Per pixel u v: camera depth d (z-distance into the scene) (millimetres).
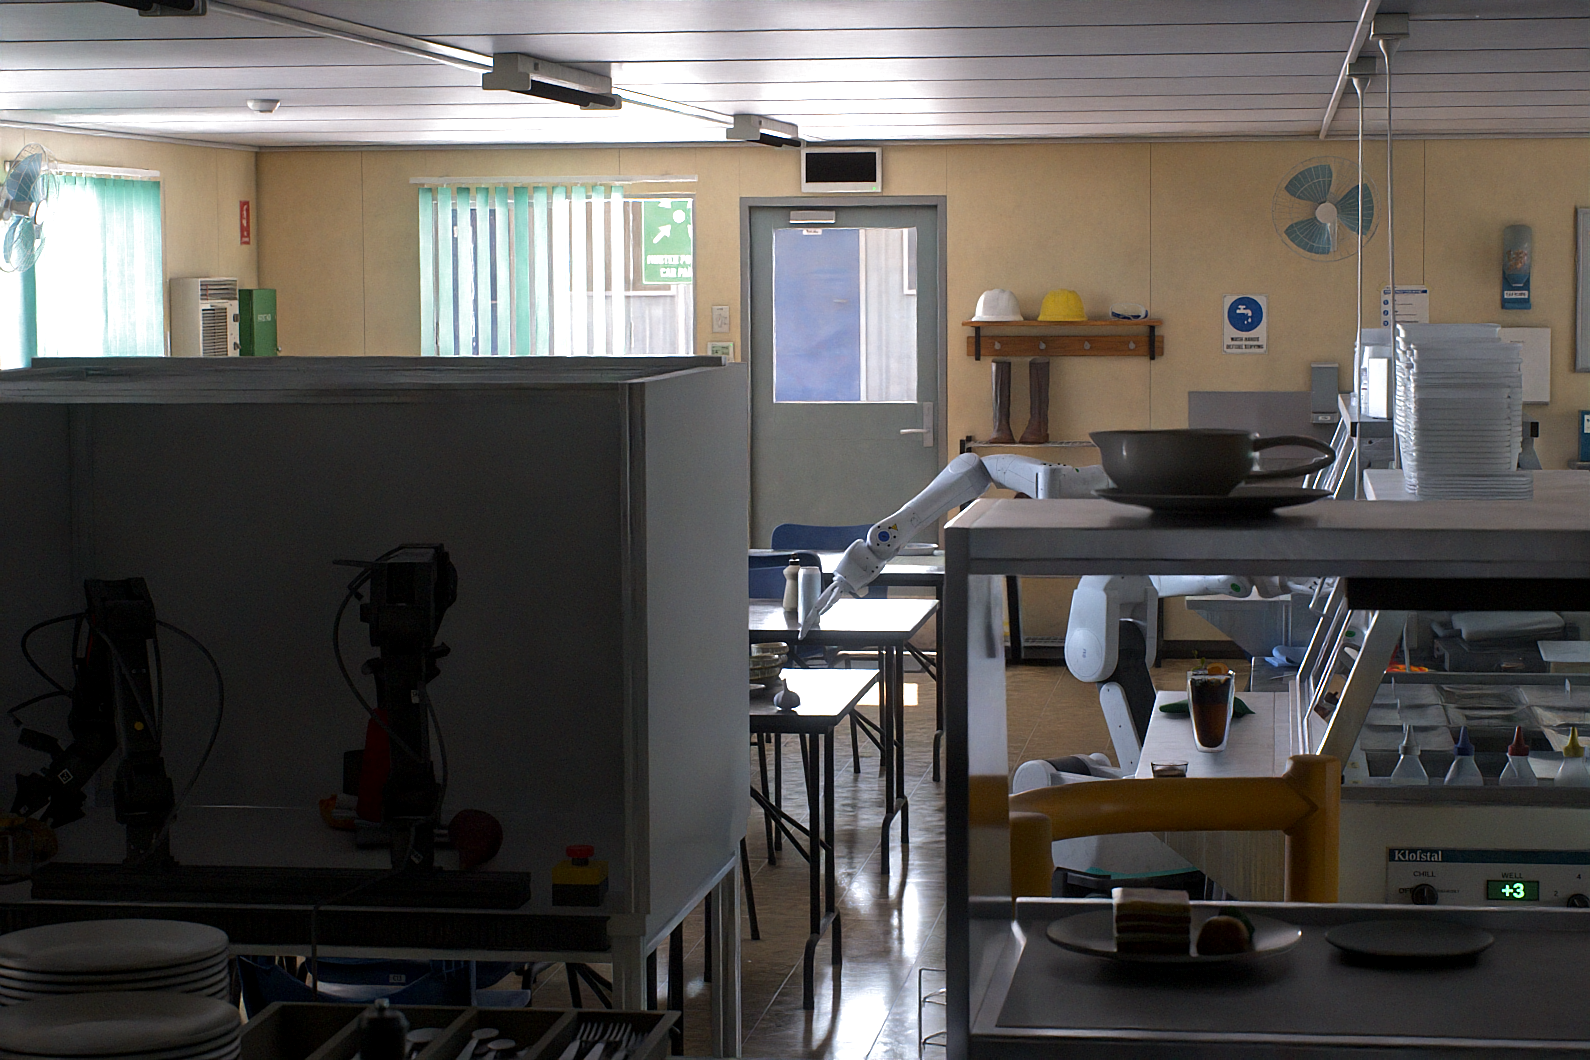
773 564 11744
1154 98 11629
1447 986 3349
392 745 4881
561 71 9317
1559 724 6994
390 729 4856
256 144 15757
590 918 4819
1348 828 5854
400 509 5718
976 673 3214
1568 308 15292
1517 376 6419
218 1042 3341
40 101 11327
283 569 5756
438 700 5735
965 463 9104
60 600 5725
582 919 4812
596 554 5676
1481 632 8772
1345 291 15416
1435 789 5835
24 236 12801
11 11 7221
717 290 15794
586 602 5685
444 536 5711
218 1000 3475
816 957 9044
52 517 5687
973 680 3182
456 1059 3630
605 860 5263
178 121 13047
